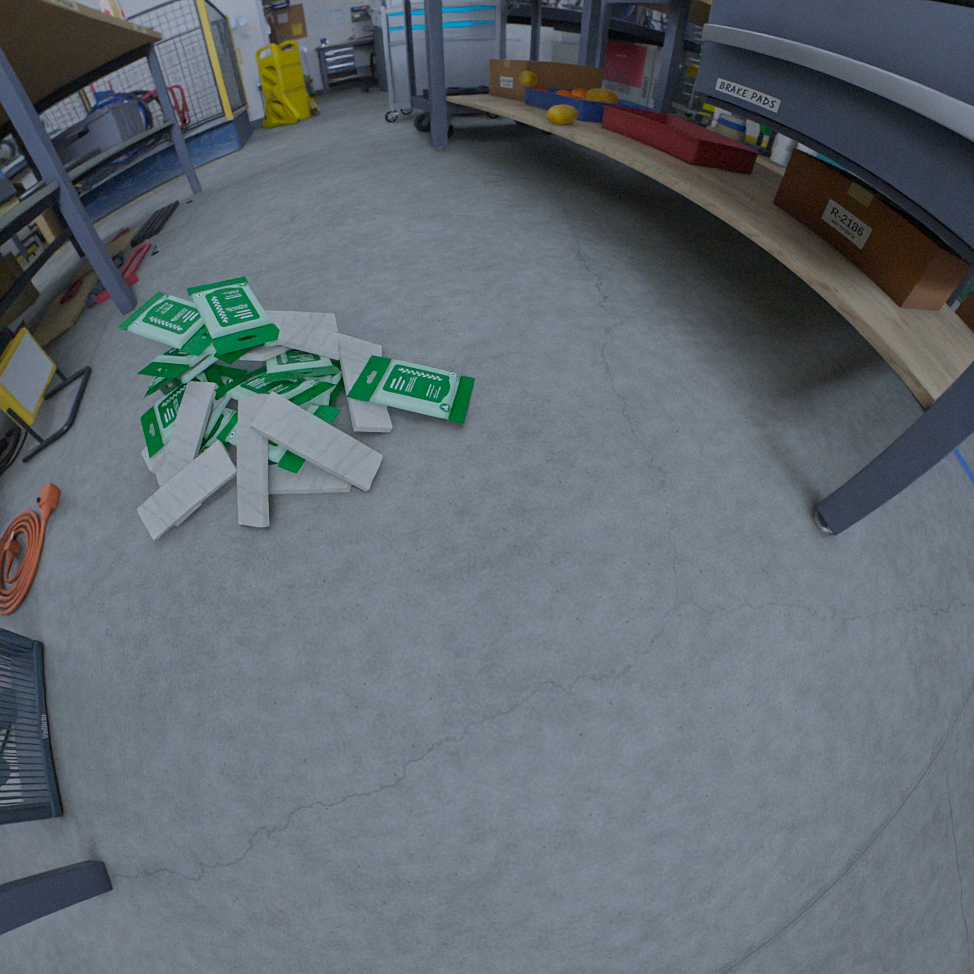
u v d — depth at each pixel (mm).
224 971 152
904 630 340
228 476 425
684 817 273
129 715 298
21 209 261
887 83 101
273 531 420
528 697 340
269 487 436
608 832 272
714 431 494
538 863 259
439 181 962
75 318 736
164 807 251
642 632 368
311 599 383
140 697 311
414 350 563
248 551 407
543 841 270
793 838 239
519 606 383
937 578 371
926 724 267
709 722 319
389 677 347
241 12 1289
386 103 2250
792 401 532
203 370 478
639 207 892
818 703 314
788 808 259
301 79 1880
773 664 342
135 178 1464
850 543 409
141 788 256
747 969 157
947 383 263
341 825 273
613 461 468
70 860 173
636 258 725
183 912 185
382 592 389
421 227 784
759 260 789
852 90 142
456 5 980
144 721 298
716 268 734
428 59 836
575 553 411
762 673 339
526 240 746
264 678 339
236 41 1516
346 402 513
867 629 349
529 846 268
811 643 349
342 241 764
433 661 356
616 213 854
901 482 282
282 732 314
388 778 299
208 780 278
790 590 382
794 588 383
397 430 489
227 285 455
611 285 662
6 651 260
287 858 248
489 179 968
